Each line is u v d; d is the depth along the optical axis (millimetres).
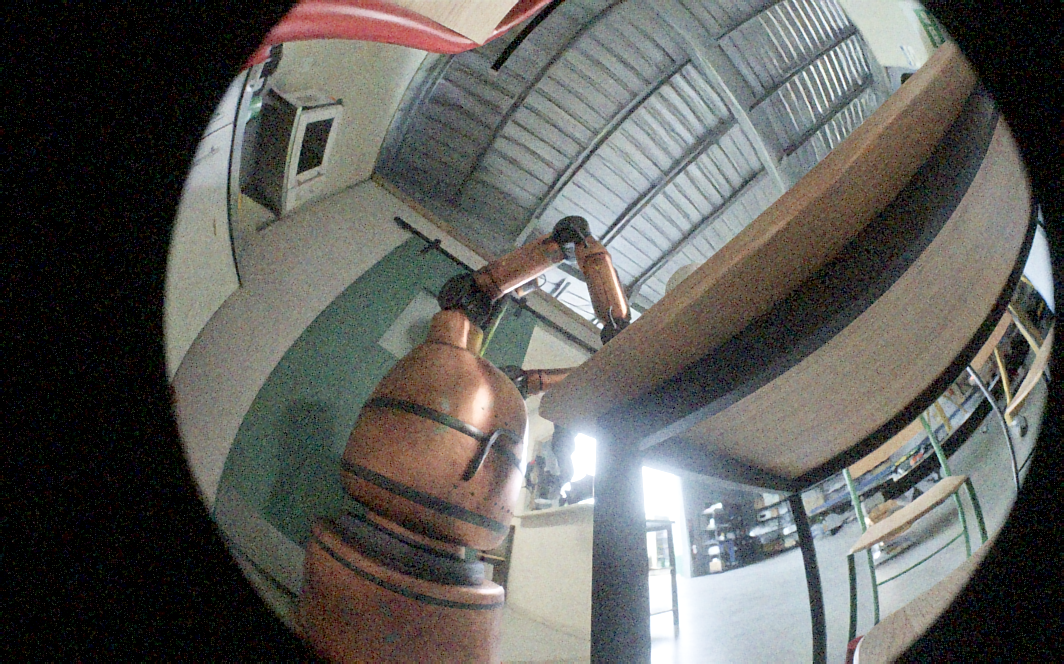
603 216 3059
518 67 1622
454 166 2215
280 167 348
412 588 156
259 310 482
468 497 319
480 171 2324
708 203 3138
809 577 290
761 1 1053
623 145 2442
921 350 213
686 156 2619
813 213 125
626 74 1853
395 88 931
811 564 311
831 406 272
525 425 553
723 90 1962
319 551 109
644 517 172
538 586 1328
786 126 2331
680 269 432
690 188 2944
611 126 2259
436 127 1826
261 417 336
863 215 120
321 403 607
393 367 448
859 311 120
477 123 1939
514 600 1348
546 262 617
